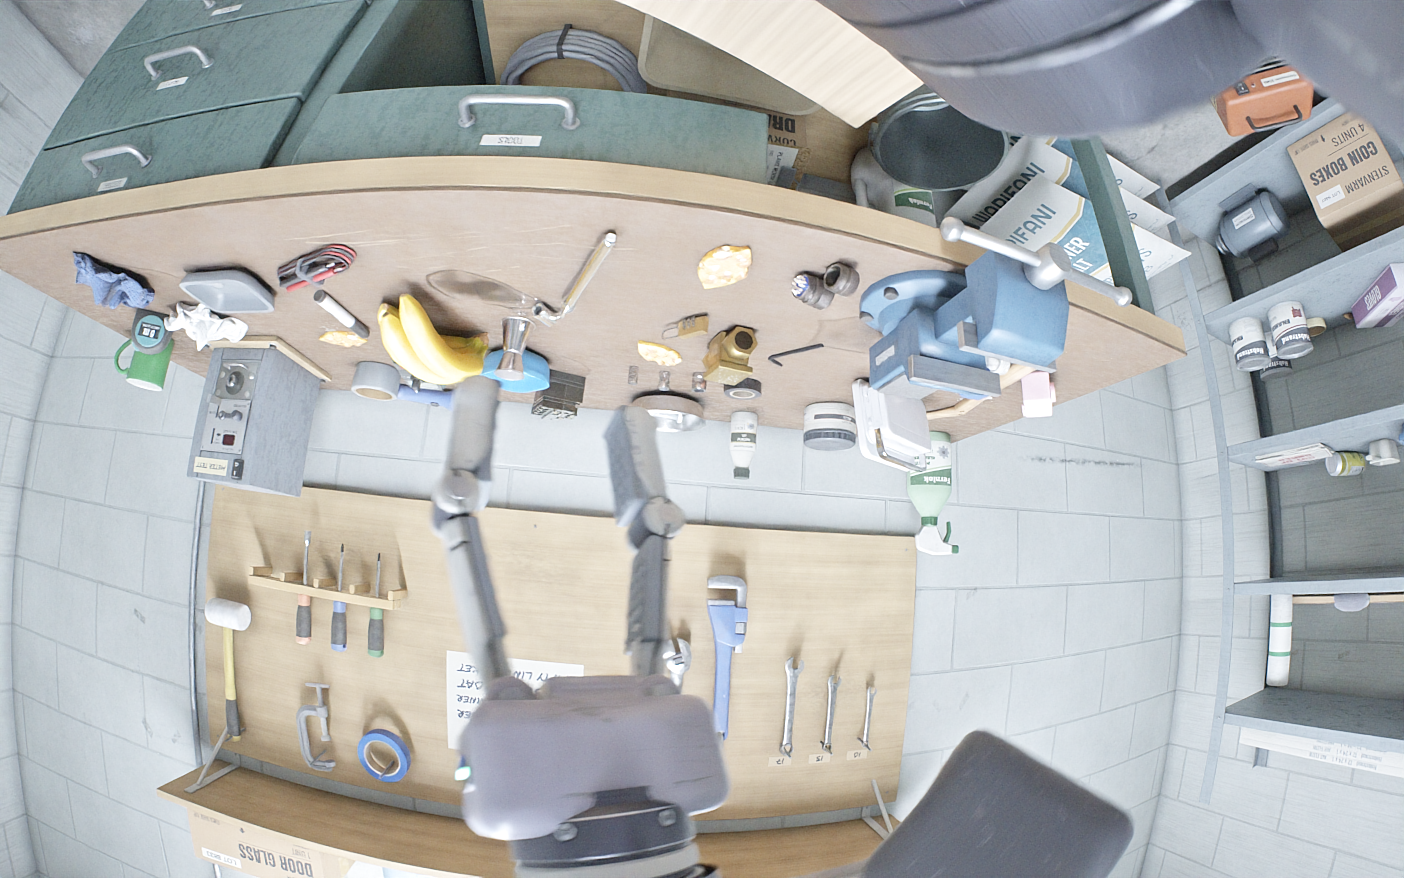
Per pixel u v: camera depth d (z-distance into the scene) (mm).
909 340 514
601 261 490
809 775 1035
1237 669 1122
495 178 393
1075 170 1006
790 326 658
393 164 374
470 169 389
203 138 344
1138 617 1334
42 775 541
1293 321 823
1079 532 1314
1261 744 791
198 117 343
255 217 361
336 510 910
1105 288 370
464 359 630
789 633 1076
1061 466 1330
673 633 1027
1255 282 1123
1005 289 371
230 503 844
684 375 861
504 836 75
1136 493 1399
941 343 499
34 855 461
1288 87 510
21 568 626
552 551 1002
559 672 966
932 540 1075
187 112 340
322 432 941
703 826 988
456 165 387
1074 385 749
